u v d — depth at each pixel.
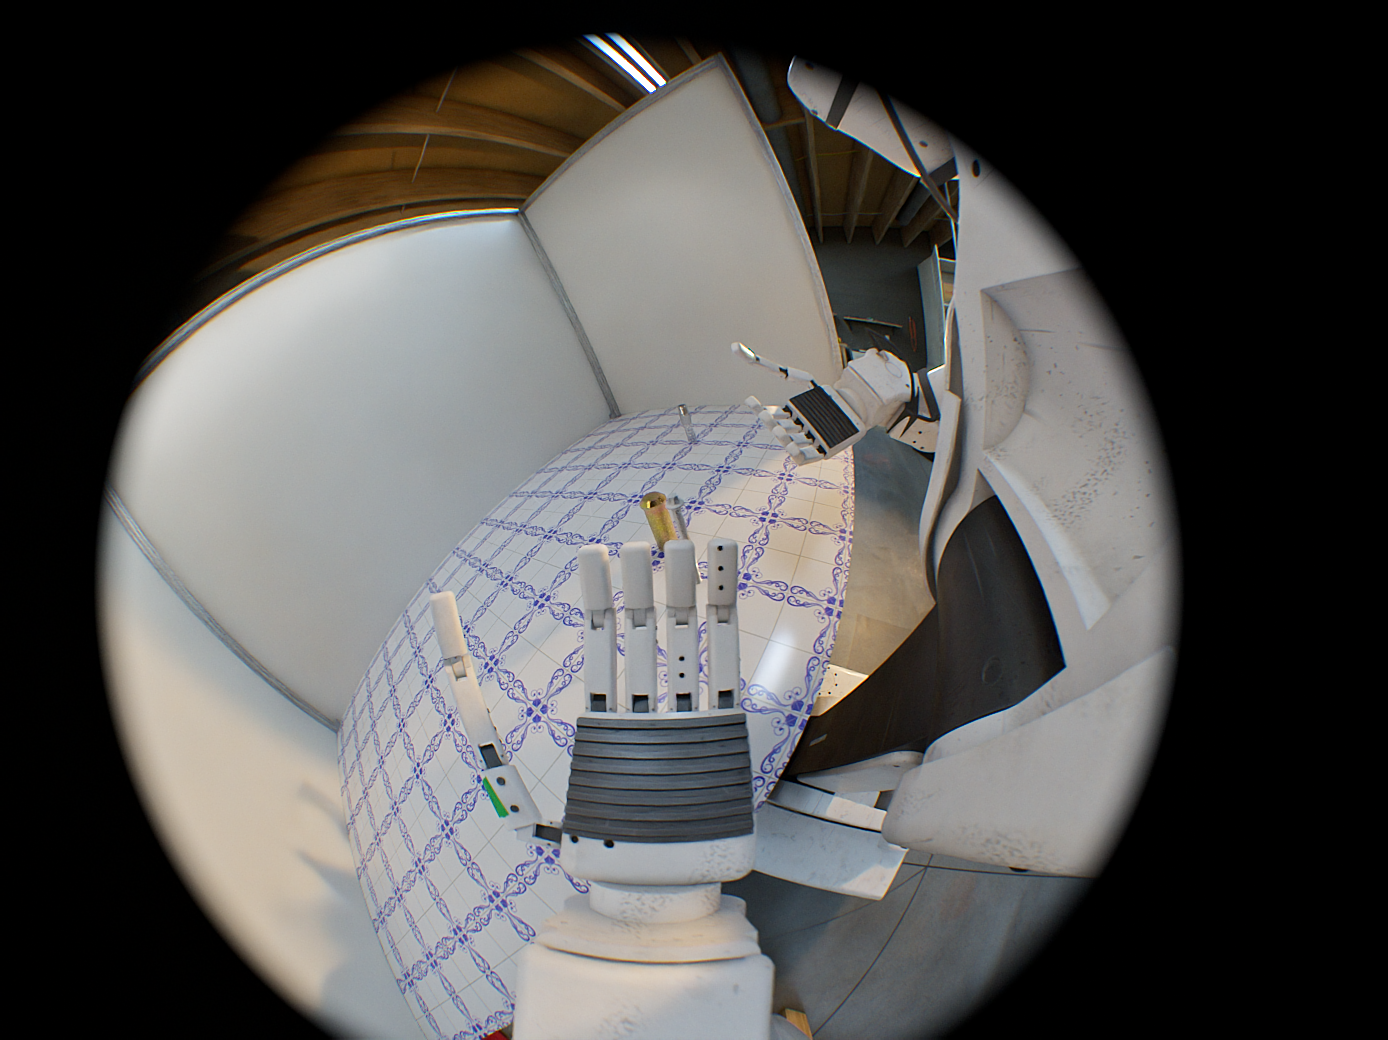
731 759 0.097
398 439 0.413
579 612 0.326
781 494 0.349
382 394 0.323
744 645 0.235
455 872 0.125
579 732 0.114
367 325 0.182
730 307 0.415
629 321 0.578
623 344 0.661
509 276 0.382
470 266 0.276
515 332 0.518
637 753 0.104
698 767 0.096
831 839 0.285
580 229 0.291
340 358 0.176
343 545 0.364
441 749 0.247
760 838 0.360
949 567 0.088
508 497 0.696
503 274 0.365
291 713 0.194
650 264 0.376
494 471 0.660
